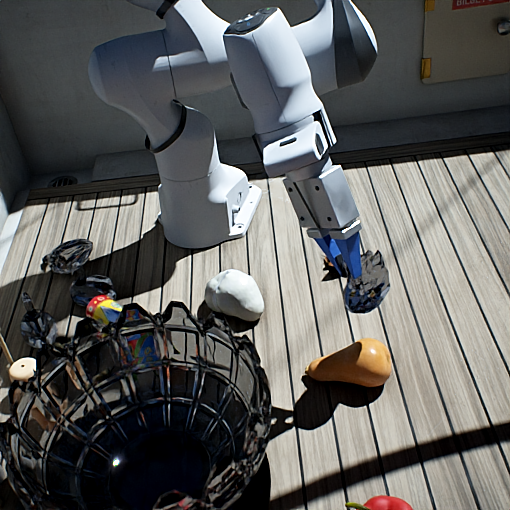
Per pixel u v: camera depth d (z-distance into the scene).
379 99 1.585
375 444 0.960
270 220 1.371
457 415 0.982
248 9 1.447
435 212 1.335
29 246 1.390
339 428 0.984
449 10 1.460
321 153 0.824
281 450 0.967
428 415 0.986
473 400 0.998
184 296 1.228
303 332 1.131
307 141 0.816
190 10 1.109
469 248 1.246
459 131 1.546
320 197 0.878
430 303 1.152
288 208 1.395
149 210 1.441
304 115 0.842
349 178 1.453
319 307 1.171
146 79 1.123
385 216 1.342
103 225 1.418
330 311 1.161
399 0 1.451
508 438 0.947
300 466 0.946
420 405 1.000
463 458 0.931
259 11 0.848
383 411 0.998
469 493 0.893
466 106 1.607
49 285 1.293
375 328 1.122
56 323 1.211
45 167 1.655
